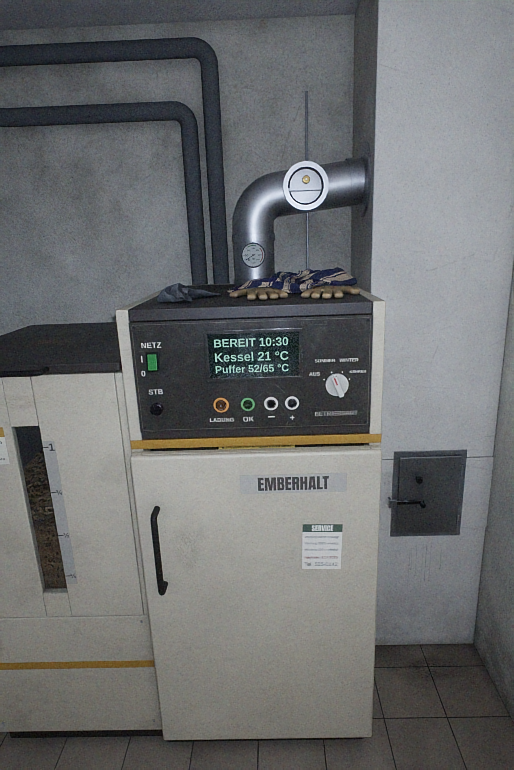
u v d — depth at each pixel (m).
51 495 1.304
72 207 1.837
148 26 1.670
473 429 1.641
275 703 1.433
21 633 1.433
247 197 1.539
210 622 1.355
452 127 1.387
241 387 1.201
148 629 1.423
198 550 1.291
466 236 1.468
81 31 1.677
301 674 1.402
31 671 1.472
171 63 1.700
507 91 1.360
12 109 1.683
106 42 1.624
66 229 1.859
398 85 1.359
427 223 1.459
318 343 1.168
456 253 1.483
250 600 1.333
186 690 1.424
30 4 1.507
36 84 1.724
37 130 1.765
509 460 1.557
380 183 1.430
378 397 1.208
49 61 1.647
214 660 1.392
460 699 1.665
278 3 1.558
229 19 1.657
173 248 1.874
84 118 1.687
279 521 1.264
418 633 1.876
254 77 1.709
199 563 1.302
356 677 1.403
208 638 1.371
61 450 1.268
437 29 1.320
